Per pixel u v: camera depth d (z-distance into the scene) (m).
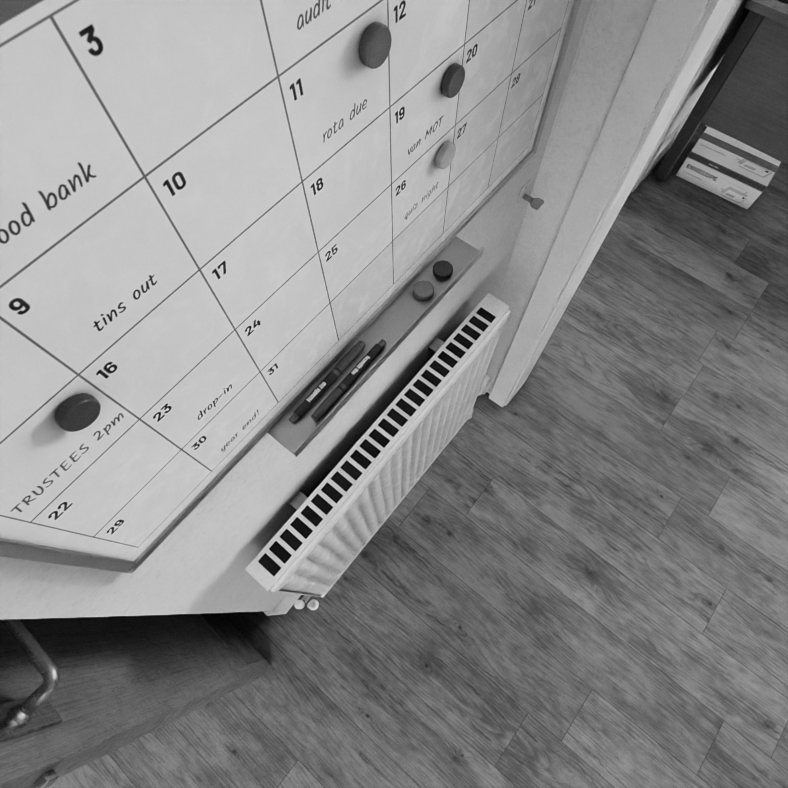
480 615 1.513
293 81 0.338
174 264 0.352
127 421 0.413
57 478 0.386
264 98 0.328
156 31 0.249
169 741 1.392
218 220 0.360
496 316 1.027
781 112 1.706
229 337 0.457
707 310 1.921
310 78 0.349
